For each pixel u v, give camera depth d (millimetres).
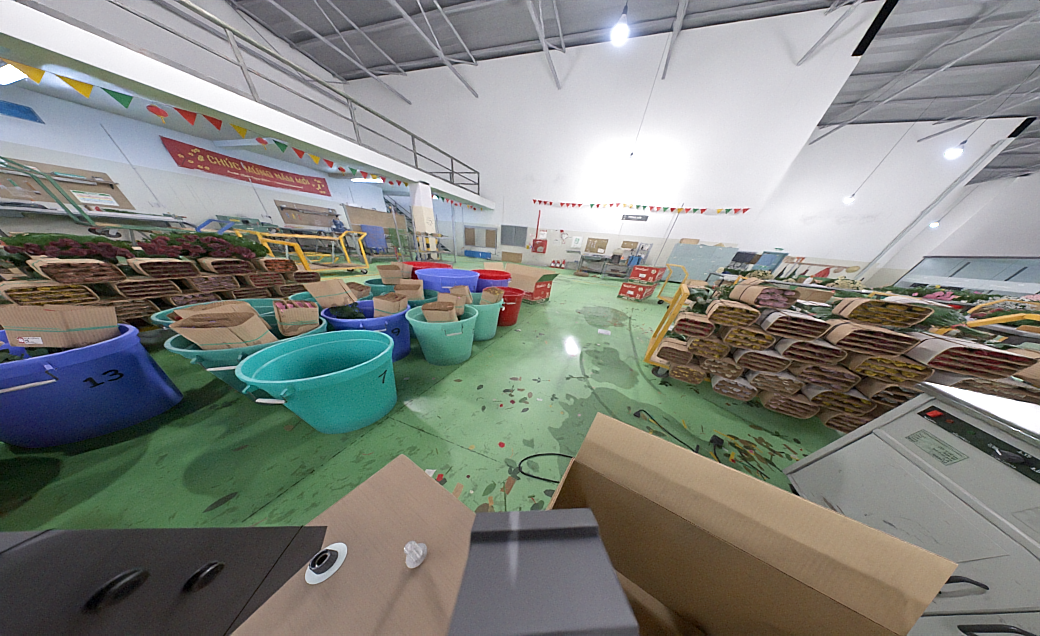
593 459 441
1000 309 1677
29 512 594
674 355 1248
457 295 1434
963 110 6434
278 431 892
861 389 930
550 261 9354
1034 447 434
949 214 10495
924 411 587
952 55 5170
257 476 730
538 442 962
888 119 7200
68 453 741
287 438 867
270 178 5317
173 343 797
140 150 3892
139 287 1162
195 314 778
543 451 922
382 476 237
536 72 6529
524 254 9584
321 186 6242
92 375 742
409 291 1509
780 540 321
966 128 6901
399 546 186
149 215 3969
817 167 8277
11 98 3024
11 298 936
